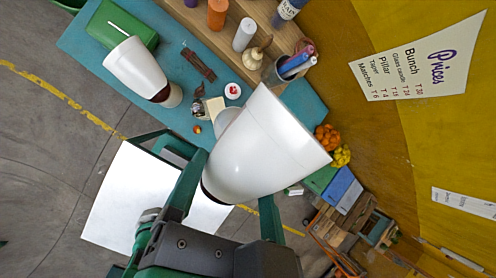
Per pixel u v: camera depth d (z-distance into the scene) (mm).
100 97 965
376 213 1787
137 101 458
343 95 577
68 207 1025
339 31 361
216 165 123
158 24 420
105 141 1047
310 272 2597
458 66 238
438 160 447
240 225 1681
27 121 816
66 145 938
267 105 88
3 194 865
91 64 380
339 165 749
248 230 1741
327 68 514
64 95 863
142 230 460
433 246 1306
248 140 99
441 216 735
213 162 125
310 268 2542
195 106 487
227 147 110
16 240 952
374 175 999
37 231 977
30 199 915
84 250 1142
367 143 739
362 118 609
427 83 296
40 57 770
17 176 863
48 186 939
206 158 127
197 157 120
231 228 1650
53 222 1002
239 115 104
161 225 64
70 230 1063
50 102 838
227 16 425
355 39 349
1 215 891
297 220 1996
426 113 357
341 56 429
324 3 319
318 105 705
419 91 326
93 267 1206
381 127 564
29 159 863
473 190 447
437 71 263
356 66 420
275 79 433
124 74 246
